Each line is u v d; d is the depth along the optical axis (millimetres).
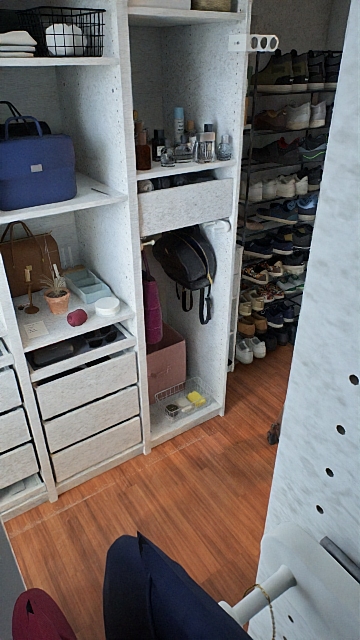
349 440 216
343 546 244
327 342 209
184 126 1968
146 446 2212
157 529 1889
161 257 2132
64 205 1440
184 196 1692
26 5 1597
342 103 166
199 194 1728
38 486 1927
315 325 212
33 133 1663
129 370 1920
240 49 1562
